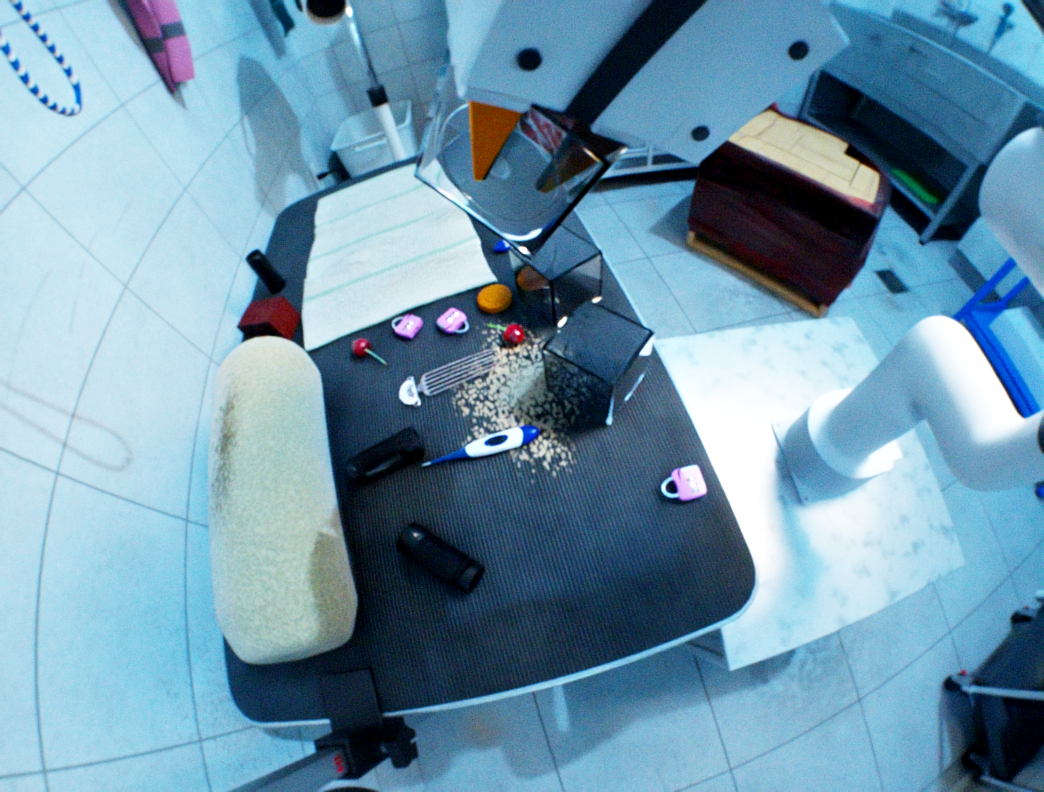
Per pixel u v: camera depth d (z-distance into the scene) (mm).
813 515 449
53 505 214
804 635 389
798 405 516
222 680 367
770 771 666
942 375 234
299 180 981
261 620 220
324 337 477
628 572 335
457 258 507
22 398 191
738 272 1293
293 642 229
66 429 244
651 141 101
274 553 245
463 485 381
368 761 253
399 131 1169
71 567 218
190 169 476
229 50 549
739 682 773
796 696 736
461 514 369
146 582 311
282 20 695
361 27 993
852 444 374
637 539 346
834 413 397
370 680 302
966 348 220
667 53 67
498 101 95
